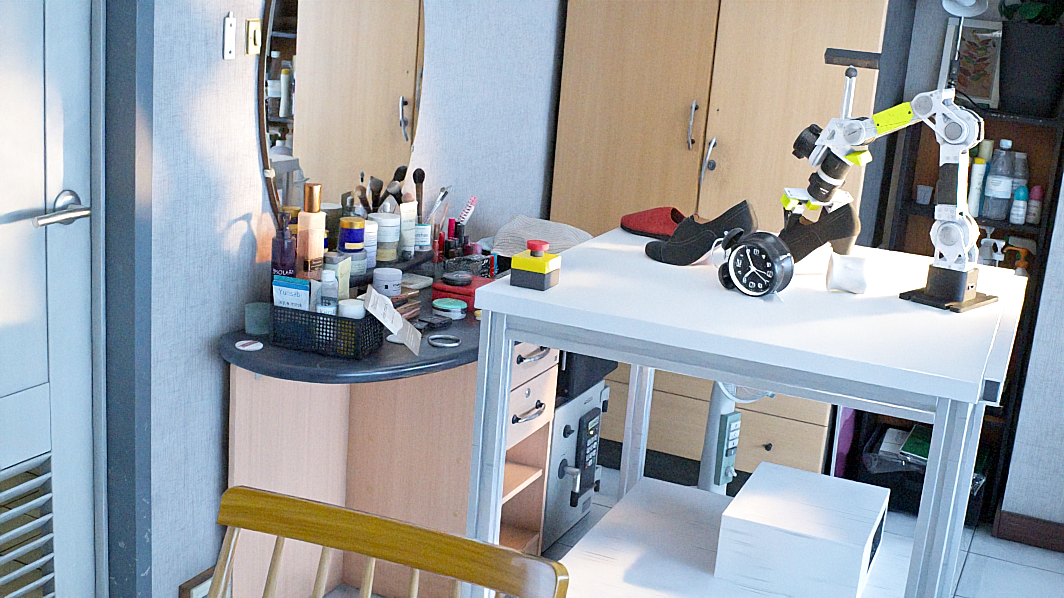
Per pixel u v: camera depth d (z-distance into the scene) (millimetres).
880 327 2185
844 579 2583
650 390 3152
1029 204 3555
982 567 3399
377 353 2442
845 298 2377
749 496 2768
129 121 2171
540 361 2960
